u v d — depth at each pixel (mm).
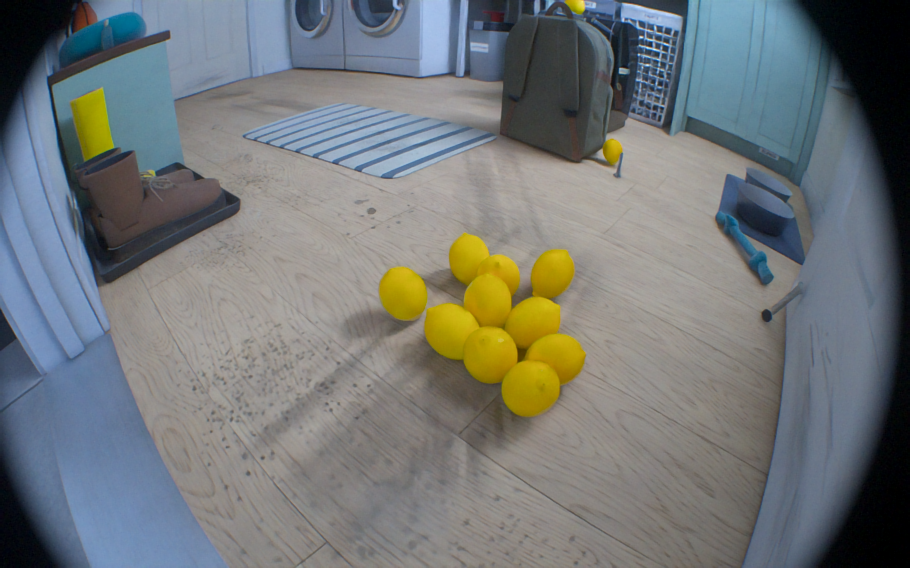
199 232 770
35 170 333
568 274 572
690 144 1465
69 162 785
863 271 287
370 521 355
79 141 722
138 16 817
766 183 1079
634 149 1276
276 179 974
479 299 513
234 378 484
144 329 543
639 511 353
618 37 1126
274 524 342
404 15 1938
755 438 403
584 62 911
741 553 289
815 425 283
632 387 486
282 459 402
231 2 2159
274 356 518
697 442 412
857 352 243
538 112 1093
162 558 282
